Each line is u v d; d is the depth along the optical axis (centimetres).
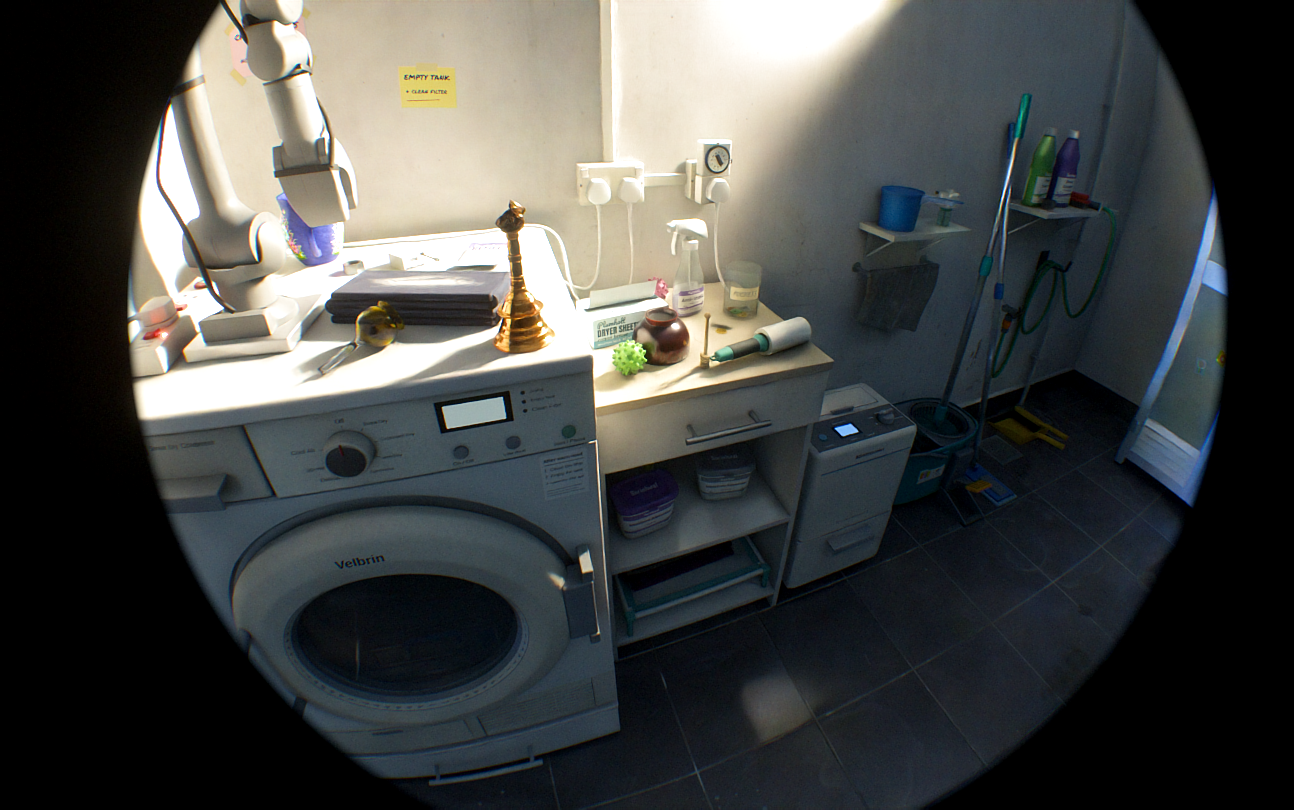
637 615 109.4
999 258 153.8
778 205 125.7
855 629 120.6
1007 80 136.4
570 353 54.2
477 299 57.7
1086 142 161.9
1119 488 162.4
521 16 88.2
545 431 57.4
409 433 51.2
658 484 106.6
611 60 95.9
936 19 119.5
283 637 51.3
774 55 108.9
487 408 53.3
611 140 102.5
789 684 108.0
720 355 85.7
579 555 66.2
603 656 81.8
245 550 49.8
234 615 48.7
